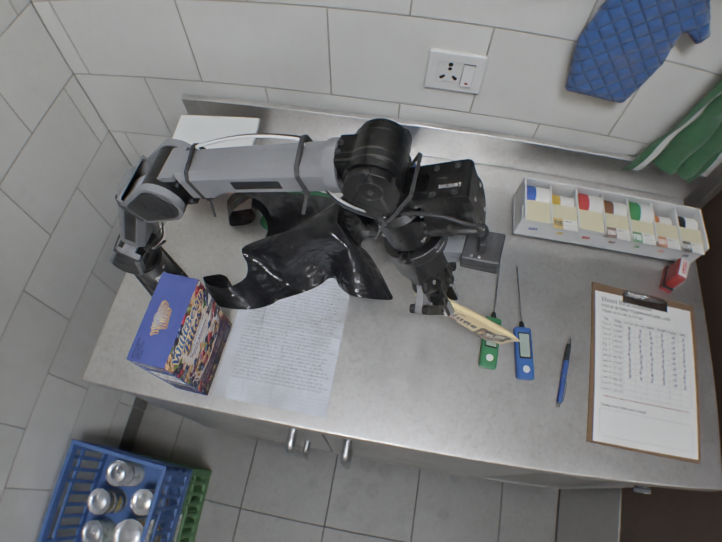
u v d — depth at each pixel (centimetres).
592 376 77.2
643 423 73.1
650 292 84.7
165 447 154.8
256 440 156.0
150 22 82.3
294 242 79.4
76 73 97.6
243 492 148.3
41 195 95.7
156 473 129.7
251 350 80.1
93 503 115.9
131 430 152.3
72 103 99.8
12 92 81.5
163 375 65.3
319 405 75.7
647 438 72.0
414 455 95.9
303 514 145.3
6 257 88.3
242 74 91.4
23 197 90.4
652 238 83.0
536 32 70.9
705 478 68.8
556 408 75.1
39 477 106.2
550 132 90.0
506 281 86.0
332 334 81.3
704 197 94.5
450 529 142.7
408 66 82.6
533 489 147.7
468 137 92.5
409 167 44.7
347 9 74.0
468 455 71.9
